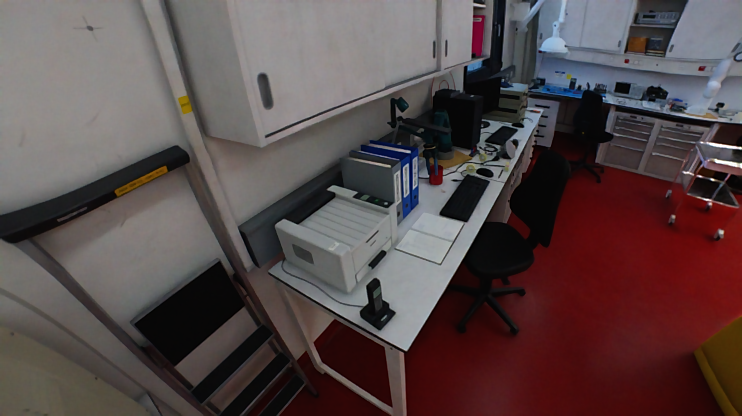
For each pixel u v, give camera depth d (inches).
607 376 58.27
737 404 47.64
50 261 21.53
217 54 24.85
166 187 32.09
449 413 56.37
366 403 59.25
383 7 39.34
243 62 23.95
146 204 30.41
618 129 134.24
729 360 50.48
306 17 28.26
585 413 52.56
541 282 84.35
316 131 51.77
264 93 27.62
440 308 79.69
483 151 81.54
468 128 79.14
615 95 142.31
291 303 49.01
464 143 82.21
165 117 29.77
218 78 26.70
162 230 32.84
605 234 99.99
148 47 25.86
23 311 22.71
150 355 32.33
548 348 66.45
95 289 27.12
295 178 50.58
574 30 137.32
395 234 49.46
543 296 79.95
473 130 79.31
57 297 24.35
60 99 21.30
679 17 116.67
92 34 21.81
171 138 31.09
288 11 26.21
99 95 23.52
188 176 32.10
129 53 24.57
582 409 53.33
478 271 60.38
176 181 33.02
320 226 44.23
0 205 20.23
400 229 53.88
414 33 48.33
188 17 24.50
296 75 29.70
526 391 58.44
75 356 26.61
